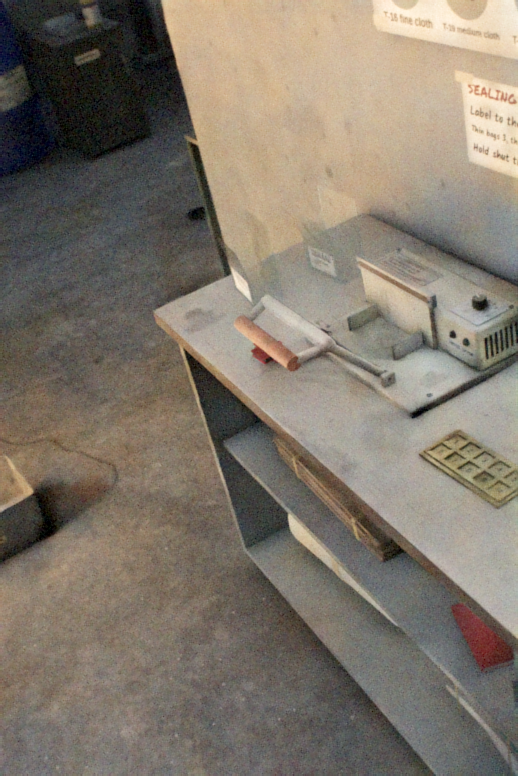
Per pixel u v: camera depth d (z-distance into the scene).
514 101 1.625
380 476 1.485
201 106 2.877
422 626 1.719
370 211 2.247
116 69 5.412
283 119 2.431
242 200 2.927
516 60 1.578
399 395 1.613
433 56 1.769
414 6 1.730
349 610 2.255
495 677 1.599
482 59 1.652
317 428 1.620
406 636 2.156
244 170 2.806
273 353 1.591
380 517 1.417
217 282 2.132
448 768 1.874
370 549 1.885
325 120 2.240
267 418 1.695
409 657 2.108
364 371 1.693
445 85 1.777
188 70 2.839
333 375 1.736
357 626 2.210
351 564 1.881
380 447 1.542
